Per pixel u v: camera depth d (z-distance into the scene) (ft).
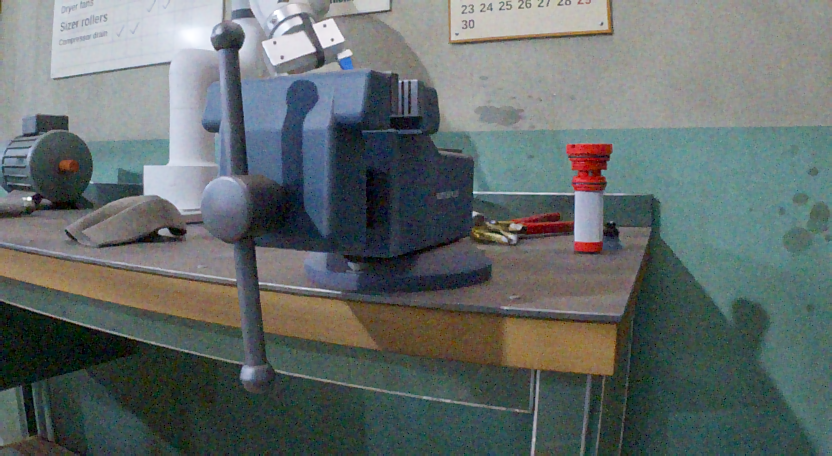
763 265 2.718
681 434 2.867
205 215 1.165
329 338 1.586
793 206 2.653
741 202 2.782
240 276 1.163
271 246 1.287
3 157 4.152
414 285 1.555
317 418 3.890
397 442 3.628
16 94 5.463
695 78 2.896
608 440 2.850
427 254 1.617
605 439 2.857
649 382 2.967
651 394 2.959
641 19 3.022
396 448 3.630
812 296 2.583
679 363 2.899
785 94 2.677
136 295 1.915
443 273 1.577
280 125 1.270
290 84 1.296
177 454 4.480
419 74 3.594
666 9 2.960
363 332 1.541
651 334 2.976
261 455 4.101
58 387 5.184
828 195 2.563
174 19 4.448
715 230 2.842
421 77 3.588
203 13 4.317
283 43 2.918
